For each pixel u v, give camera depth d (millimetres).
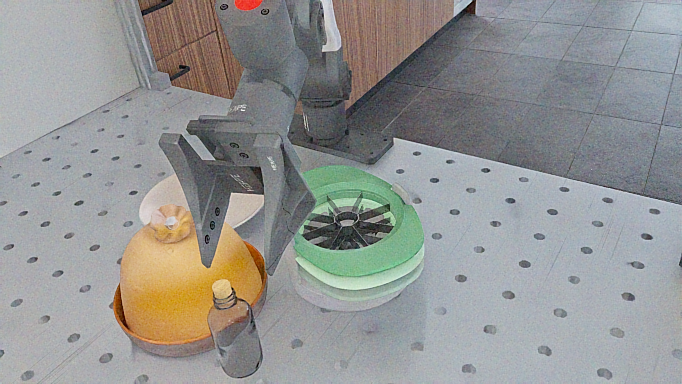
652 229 630
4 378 532
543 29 3340
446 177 747
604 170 2109
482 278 589
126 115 983
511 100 2631
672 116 2393
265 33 453
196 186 481
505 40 3246
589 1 3684
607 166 2129
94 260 664
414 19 2852
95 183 805
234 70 1763
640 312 535
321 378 503
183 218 527
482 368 498
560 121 2434
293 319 563
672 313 531
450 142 2365
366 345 529
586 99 2580
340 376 503
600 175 2085
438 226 665
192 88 1624
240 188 530
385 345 528
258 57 473
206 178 495
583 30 3276
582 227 642
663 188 1990
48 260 671
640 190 1991
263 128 437
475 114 2548
